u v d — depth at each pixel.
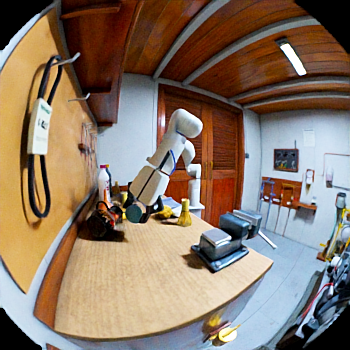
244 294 0.206
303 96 0.779
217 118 1.614
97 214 0.370
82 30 0.109
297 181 1.398
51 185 0.231
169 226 0.507
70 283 0.166
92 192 0.825
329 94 0.441
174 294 0.196
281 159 1.607
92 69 0.292
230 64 0.802
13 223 0.079
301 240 1.238
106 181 0.721
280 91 0.968
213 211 1.773
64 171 0.321
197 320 0.142
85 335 0.061
